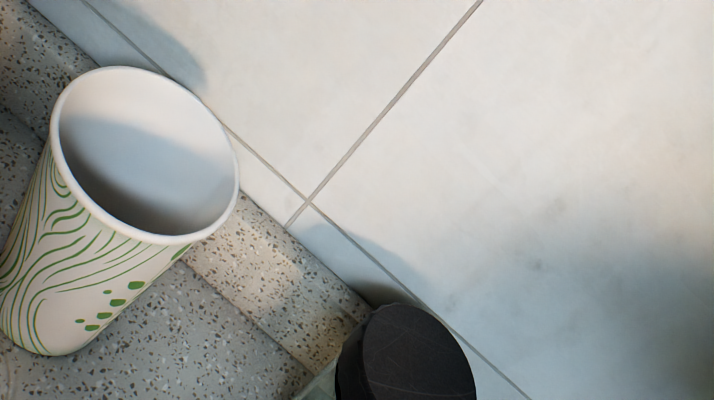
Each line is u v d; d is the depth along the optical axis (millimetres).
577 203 439
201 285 496
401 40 426
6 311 407
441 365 434
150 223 437
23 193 461
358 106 447
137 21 459
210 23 449
